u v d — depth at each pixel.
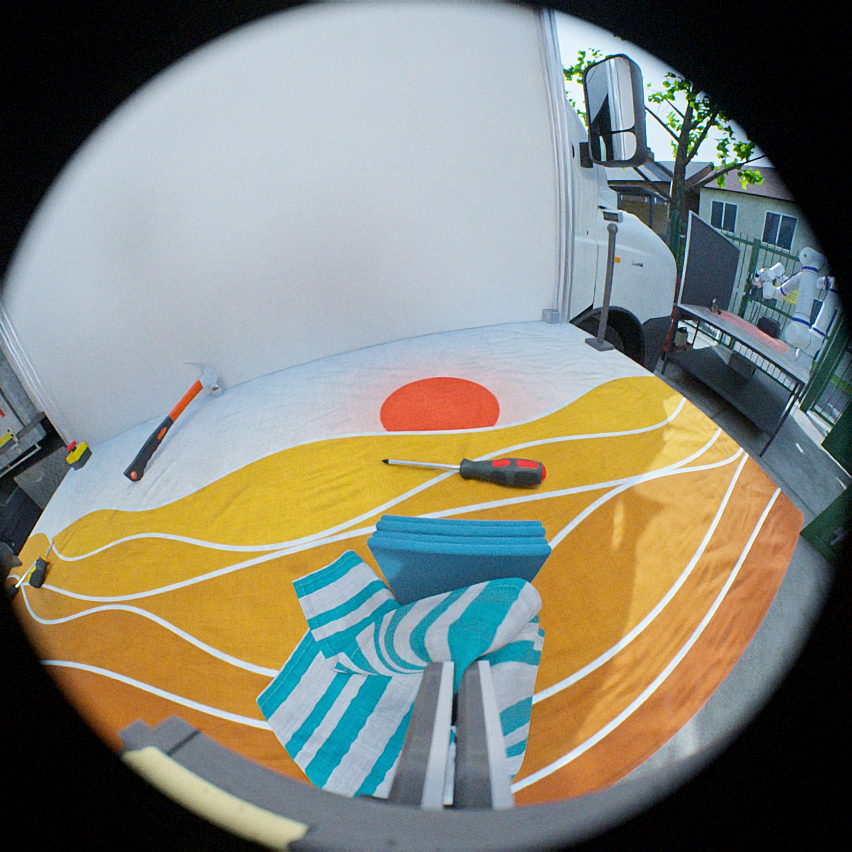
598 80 0.218
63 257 0.201
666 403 0.400
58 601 0.136
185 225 0.343
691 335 2.853
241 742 0.101
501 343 0.620
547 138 0.392
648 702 0.100
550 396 0.444
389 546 0.135
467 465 0.319
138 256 0.327
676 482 0.270
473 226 0.540
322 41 0.153
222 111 0.205
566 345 0.601
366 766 0.099
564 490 0.299
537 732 0.114
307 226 0.454
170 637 0.168
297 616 0.213
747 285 1.634
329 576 0.245
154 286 0.389
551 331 0.673
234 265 0.449
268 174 0.349
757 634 0.348
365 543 0.276
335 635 0.198
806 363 0.610
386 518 0.153
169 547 0.263
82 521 0.277
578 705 0.123
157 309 0.424
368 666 0.150
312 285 0.540
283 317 0.562
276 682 0.156
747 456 0.261
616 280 0.796
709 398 1.612
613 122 0.287
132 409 0.525
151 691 0.110
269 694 0.143
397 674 0.134
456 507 0.302
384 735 0.123
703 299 1.582
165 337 0.471
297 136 0.310
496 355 0.572
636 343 1.130
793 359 0.721
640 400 0.414
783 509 0.165
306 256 0.495
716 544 0.186
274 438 0.427
